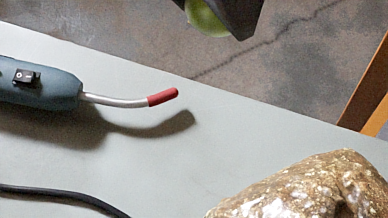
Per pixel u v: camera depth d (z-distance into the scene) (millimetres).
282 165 579
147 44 1531
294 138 585
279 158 581
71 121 595
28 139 591
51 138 591
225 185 576
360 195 497
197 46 1526
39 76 575
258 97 1491
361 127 960
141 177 580
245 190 531
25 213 574
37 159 586
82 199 572
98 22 1549
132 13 1552
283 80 1500
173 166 582
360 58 1509
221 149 585
